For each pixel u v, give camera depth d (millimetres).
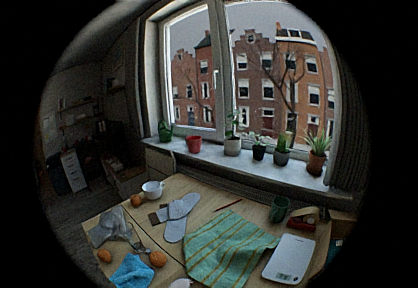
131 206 671
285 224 496
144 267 343
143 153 1674
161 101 1429
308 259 275
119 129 1433
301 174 616
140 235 499
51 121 1478
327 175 454
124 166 1673
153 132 1434
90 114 2278
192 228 549
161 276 328
